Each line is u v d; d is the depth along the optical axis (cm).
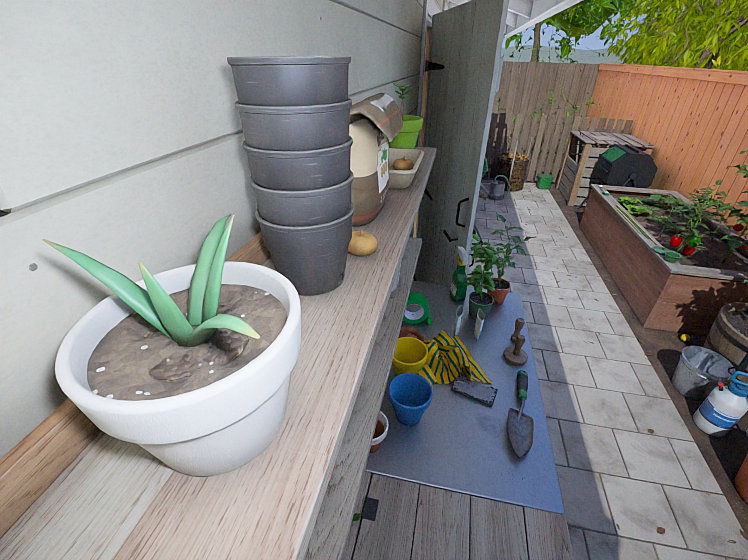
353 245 43.6
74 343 18.5
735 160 314.2
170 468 21.9
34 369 23.4
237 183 44.1
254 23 43.0
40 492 20.4
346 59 27.9
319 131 28.5
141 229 30.9
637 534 153.4
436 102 199.0
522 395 109.9
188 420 15.9
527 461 95.0
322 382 28.0
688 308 258.1
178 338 19.6
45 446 20.5
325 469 22.1
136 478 21.3
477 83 143.5
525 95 726.8
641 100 499.7
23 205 21.7
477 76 143.0
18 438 22.8
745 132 305.2
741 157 307.4
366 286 39.6
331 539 43.2
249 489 20.9
